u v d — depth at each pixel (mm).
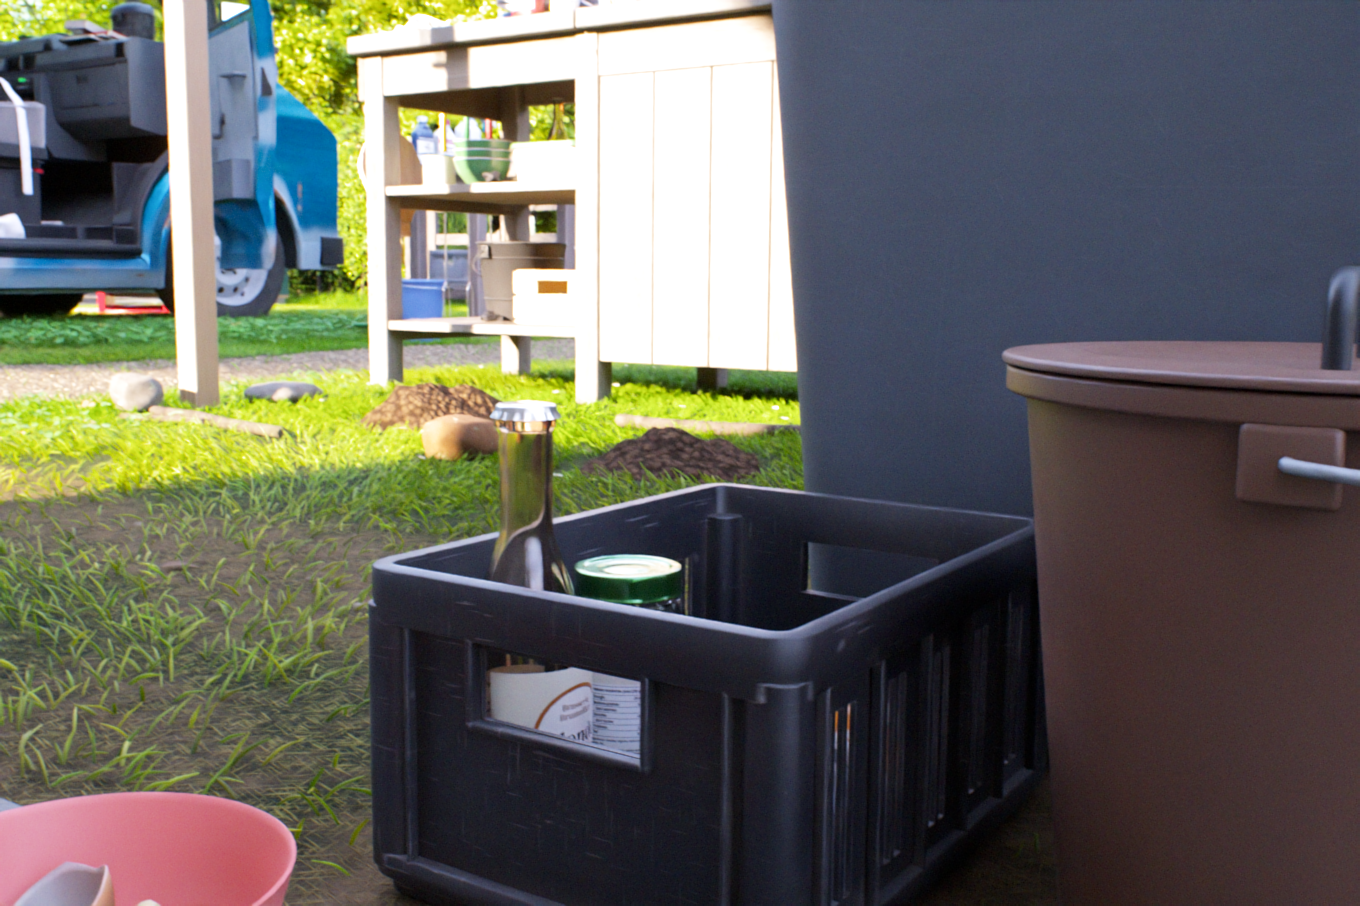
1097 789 502
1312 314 691
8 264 5298
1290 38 678
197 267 2797
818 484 861
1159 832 476
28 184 5535
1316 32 671
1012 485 790
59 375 3676
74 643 1029
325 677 957
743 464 1995
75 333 4817
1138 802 482
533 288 3189
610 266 2957
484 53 3089
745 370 3767
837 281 830
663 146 2849
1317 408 406
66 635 1080
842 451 846
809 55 817
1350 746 429
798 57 822
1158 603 460
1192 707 457
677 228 2850
